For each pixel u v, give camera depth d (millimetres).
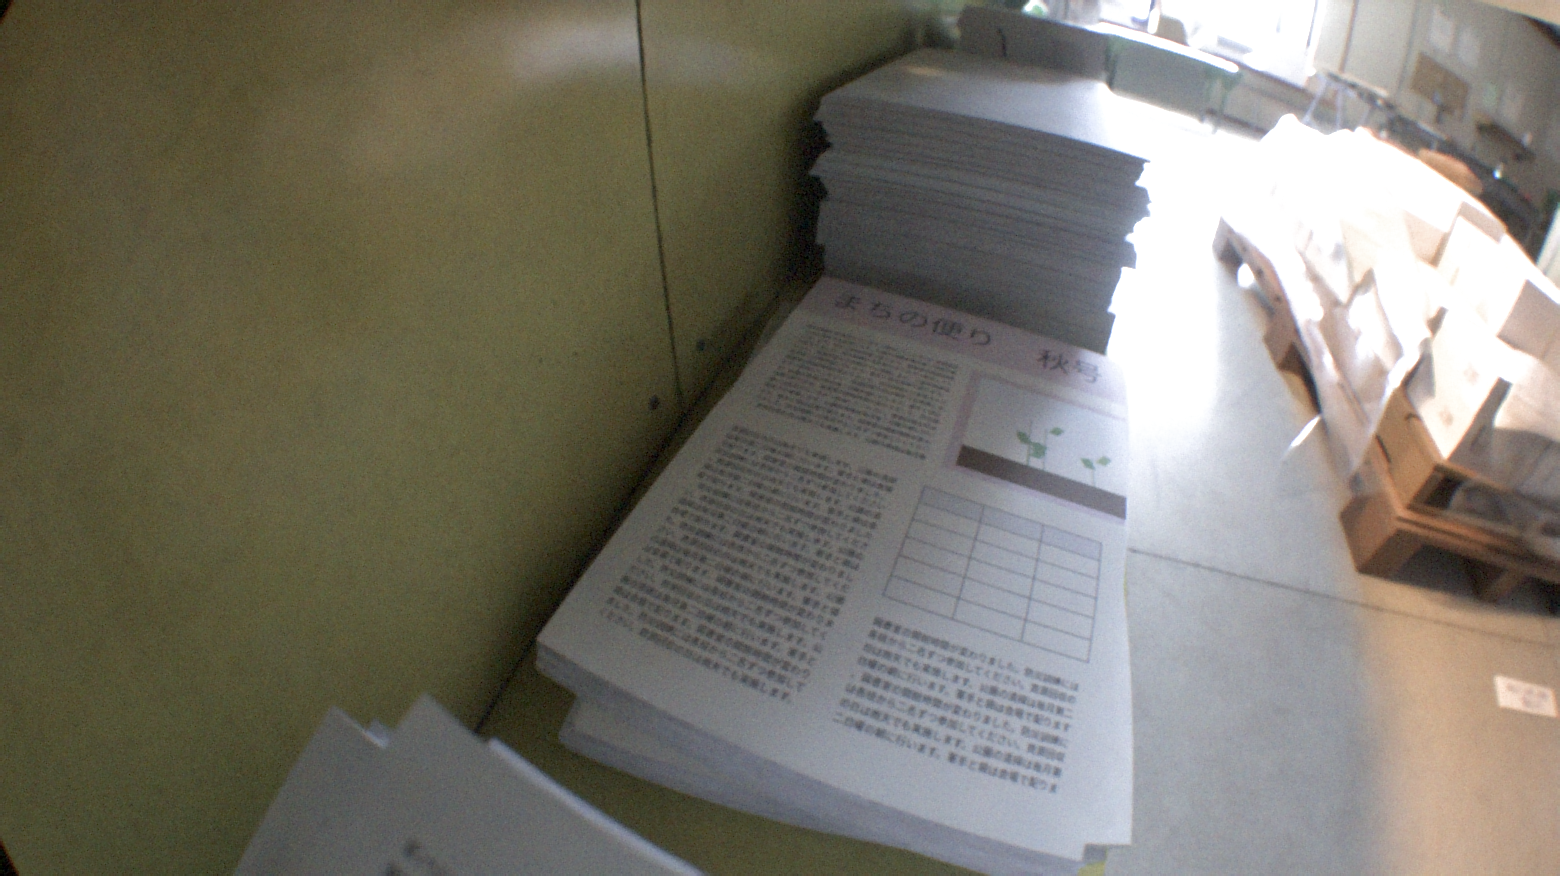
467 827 102
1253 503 831
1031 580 334
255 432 152
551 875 97
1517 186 2414
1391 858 361
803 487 385
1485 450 517
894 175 563
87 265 76
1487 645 536
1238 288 1419
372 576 218
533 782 112
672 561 340
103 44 55
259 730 155
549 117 256
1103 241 516
